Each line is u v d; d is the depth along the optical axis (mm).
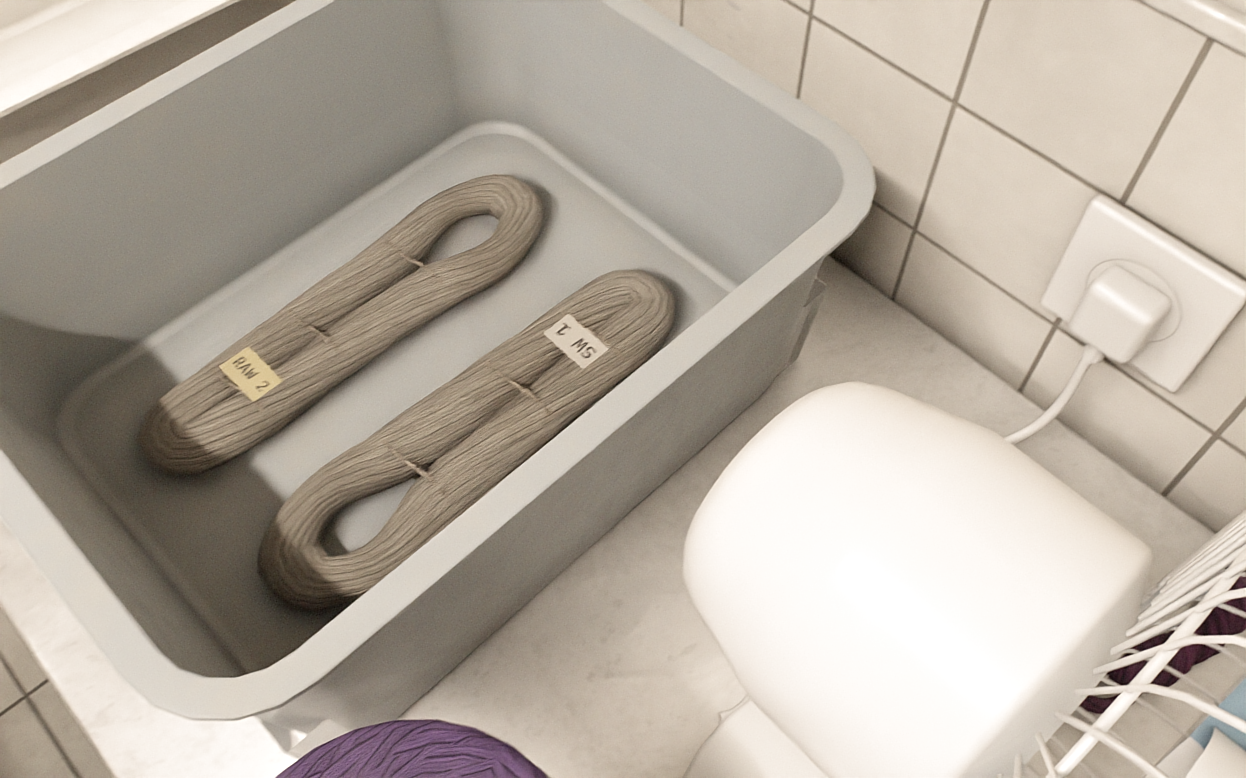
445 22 679
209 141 607
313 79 633
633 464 552
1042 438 638
